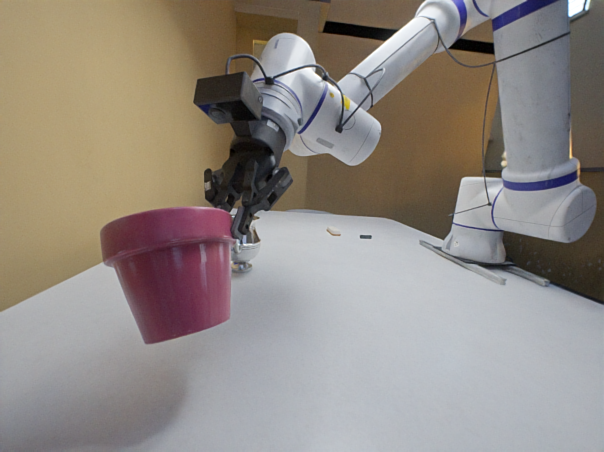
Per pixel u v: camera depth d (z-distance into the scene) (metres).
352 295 0.591
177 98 1.296
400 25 3.170
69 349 0.357
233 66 2.550
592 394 0.348
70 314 0.437
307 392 0.316
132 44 0.901
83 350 0.357
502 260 0.858
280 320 0.467
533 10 0.526
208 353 0.369
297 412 0.288
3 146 0.507
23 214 0.554
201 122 1.685
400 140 3.468
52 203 0.623
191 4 1.404
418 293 0.629
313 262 0.799
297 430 0.268
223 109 0.293
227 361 0.357
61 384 0.301
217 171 0.362
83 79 0.695
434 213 3.727
